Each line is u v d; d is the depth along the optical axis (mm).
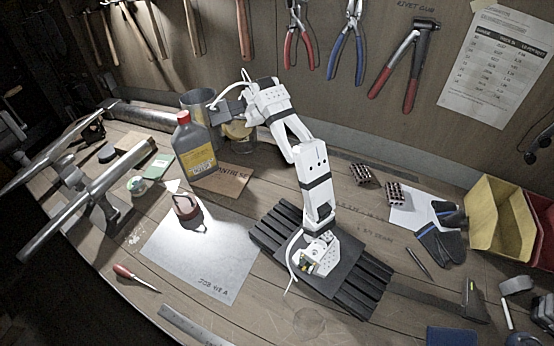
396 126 612
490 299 389
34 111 2480
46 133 2763
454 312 381
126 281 484
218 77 789
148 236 573
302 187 368
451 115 499
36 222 1634
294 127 380
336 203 624
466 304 380
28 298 1150
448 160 621
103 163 799
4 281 1212
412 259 492
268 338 403
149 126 933
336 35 512
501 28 304
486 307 379
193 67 802
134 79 1012
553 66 281
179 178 718
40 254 1408
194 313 440
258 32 598
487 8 296
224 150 800
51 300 1165
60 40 888
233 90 805
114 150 785
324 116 715
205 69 786
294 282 483
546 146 350
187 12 591
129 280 487
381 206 608
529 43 287
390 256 505
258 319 431
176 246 552
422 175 680
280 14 532
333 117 701
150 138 796
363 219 584
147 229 589
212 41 683
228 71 751
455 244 486
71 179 546
